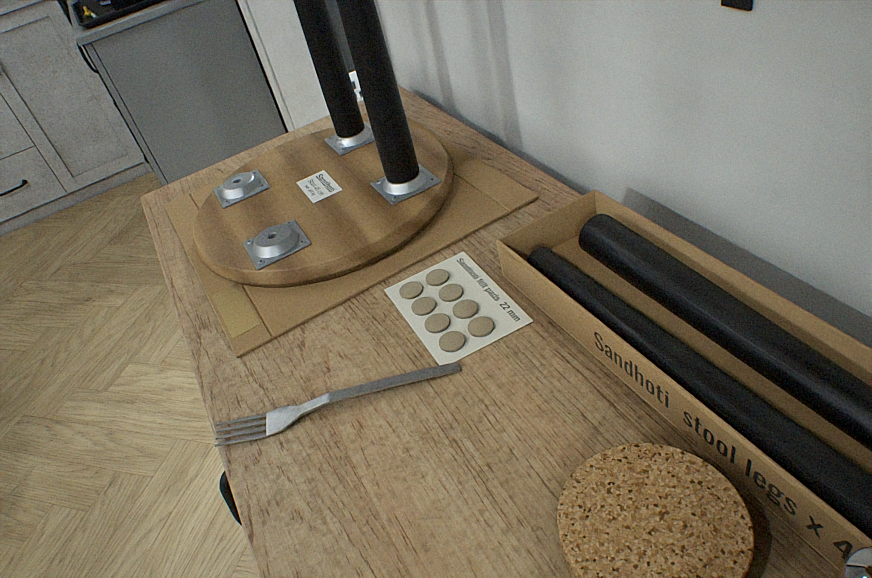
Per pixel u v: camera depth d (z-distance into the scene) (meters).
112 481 1.606
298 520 0.428
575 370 0.469
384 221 0.628
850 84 0.358
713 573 0.321
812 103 0.384
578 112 0.604
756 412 0.370
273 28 1.843
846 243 0.408
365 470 0.446
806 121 0.394
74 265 2.495
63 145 2.761
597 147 0.603
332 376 0.523
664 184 0.541
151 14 1.761
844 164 0.384
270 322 0.589
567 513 0.363
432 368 0.498
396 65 0.974
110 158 2.871
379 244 0.608
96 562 1.435
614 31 0.510
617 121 0.558
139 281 2.293
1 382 2.030
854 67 0.352
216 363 0.569
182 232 0.757
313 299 0.600
